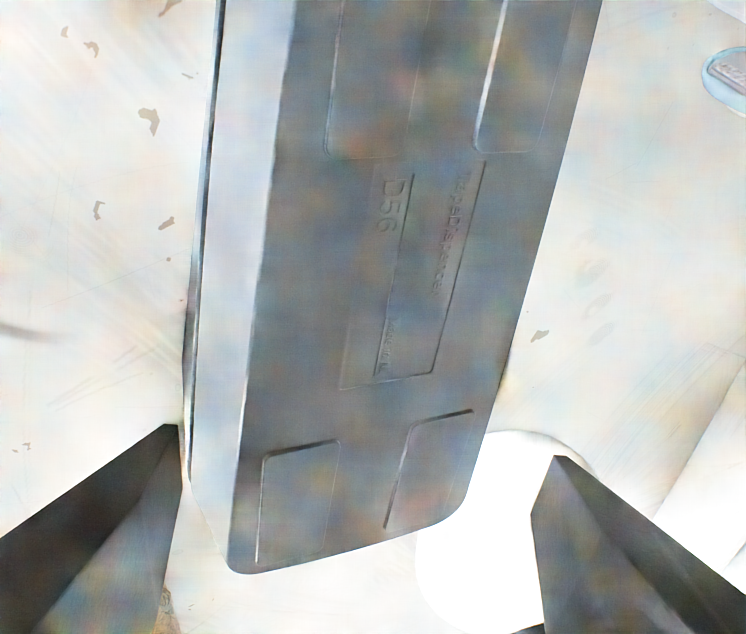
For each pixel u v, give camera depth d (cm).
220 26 10.4
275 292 10.8
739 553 36.5
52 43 13.1
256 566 15.1
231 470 13.1
